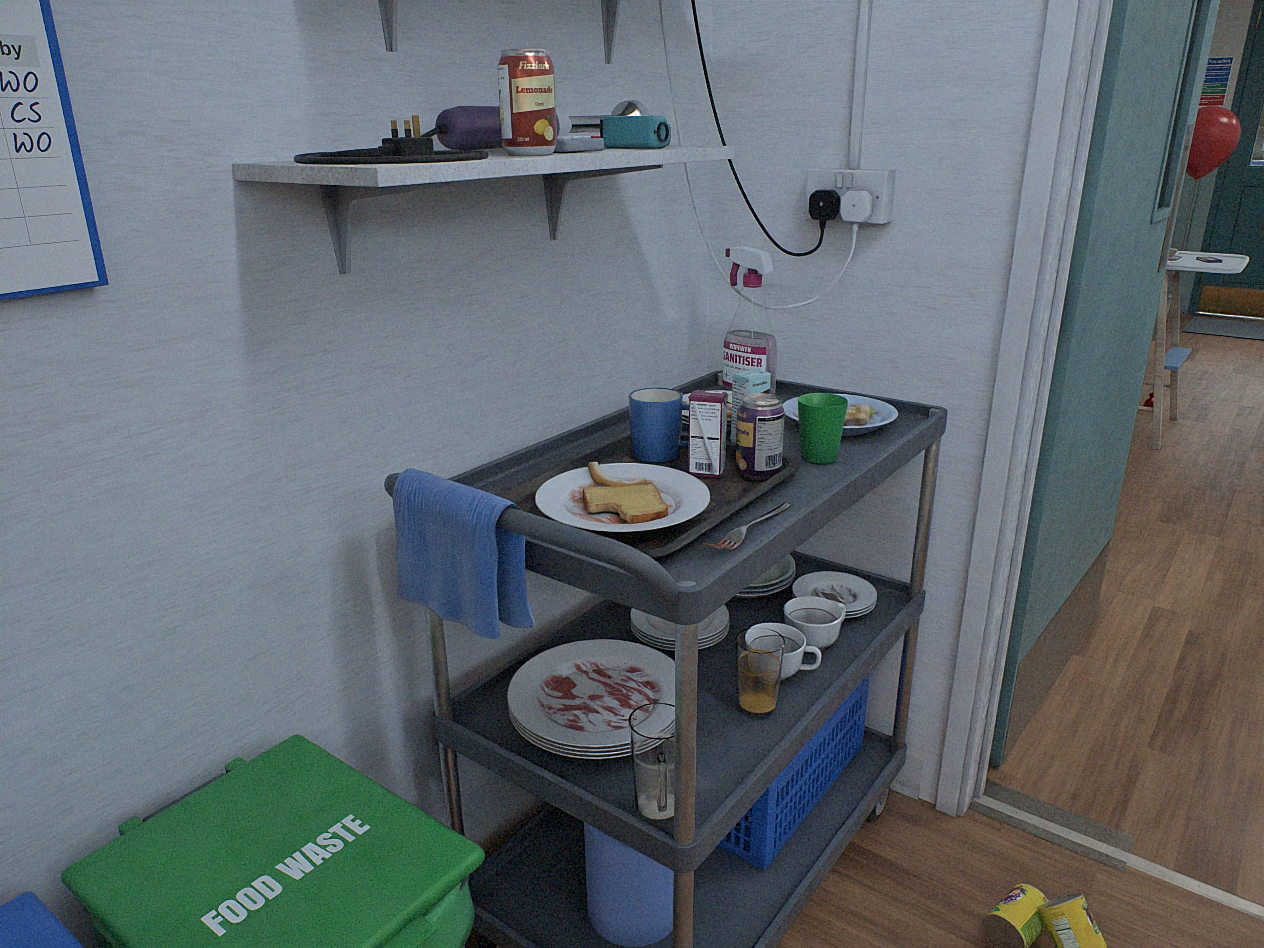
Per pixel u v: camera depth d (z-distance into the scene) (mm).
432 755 1475
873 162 1561
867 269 1624
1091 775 1957
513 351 1426
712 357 1881
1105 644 2438
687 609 962
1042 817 1840
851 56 1529
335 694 1285
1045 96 1361
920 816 1850
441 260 1271
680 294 1766
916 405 1560
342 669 1285
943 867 1724
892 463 1357
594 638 1561
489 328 1374
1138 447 3864
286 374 1114
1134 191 1751
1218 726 2107
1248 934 1574
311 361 1139
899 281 1596
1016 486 1594
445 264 1279
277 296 1082
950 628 1740
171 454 1020
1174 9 1674
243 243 1035
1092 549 2270
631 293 1639
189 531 1056
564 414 1560
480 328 1359
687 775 1048
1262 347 5456
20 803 968
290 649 1206
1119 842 1774
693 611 964
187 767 1120
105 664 1010
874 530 1775
